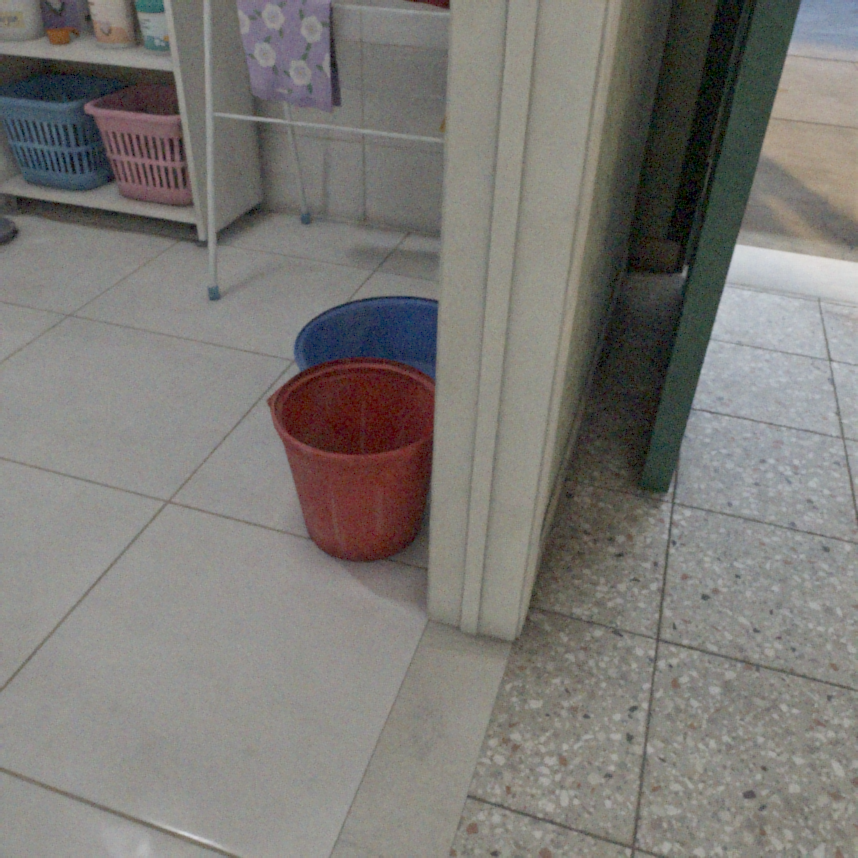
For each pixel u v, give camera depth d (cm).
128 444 139.3
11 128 206.0
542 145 68.4
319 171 219.0
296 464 108.5
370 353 162.1
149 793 88.4
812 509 131.3
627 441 144.9
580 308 100.3
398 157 209.7
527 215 72.4
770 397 158.4
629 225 191.4
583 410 147.1
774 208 245.8
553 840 85.7
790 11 88.7
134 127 194.1
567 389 107.4
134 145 197.5
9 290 184.9
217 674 101.5
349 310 157.9
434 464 94.4
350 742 94.4
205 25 159.7
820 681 103.7
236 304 182.6
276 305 182.9
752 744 95.8
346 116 207.6
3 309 177.4
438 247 212.5
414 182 212.3
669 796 90.2
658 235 200.2
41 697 97.8
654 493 133.3
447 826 86.5
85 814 86.1
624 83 94.8
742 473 138.5
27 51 188.3
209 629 107.3
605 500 131.5
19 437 139.9
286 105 196.7
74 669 101.3
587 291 105.7
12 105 201.0
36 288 186.1
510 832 86.3
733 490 134.6
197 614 109.3
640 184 194.4
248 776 90.5
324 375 120.2
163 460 136.1
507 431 87.1
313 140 214.2
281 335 171.8
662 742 95.7
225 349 166.3
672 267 203.1
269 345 168.2
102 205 207.7
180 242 209.8
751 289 198.3
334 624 108.7
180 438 141.2
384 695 99.9
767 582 117.6
